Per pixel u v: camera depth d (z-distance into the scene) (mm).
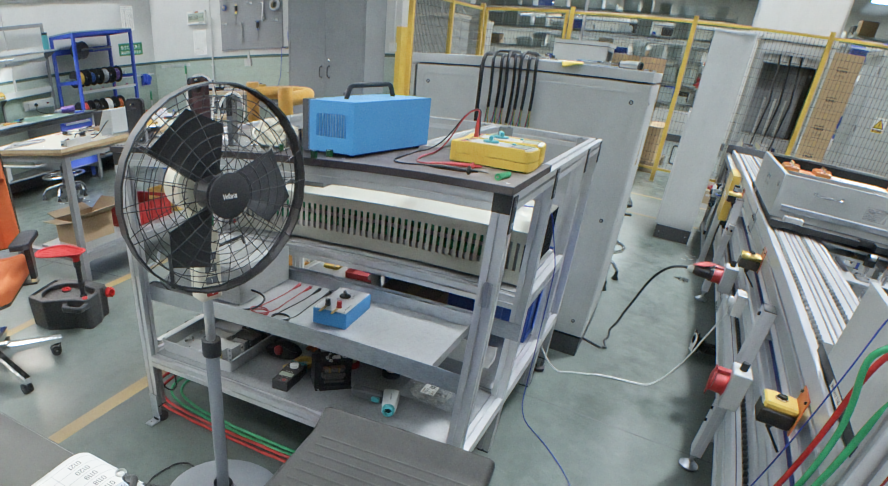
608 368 2375
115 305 3099
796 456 936
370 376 1820
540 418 2094
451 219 1540
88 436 2145
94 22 5731
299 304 1778
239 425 2143
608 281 3204
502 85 1993
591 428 2032
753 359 1482
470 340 1215
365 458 1048
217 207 1089
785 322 1278
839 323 1189
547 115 1956
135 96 6203
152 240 4011
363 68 4807
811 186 1768
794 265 1541
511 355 1599
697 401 2152
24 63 5308
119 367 2541
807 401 959
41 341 2593
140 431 2149
